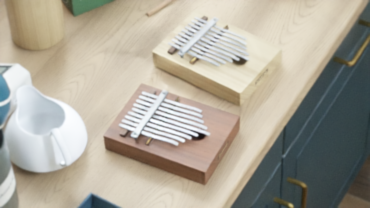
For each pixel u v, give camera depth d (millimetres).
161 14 1978
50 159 1690
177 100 1771
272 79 1855
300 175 2154
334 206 2539
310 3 1988
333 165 2382
